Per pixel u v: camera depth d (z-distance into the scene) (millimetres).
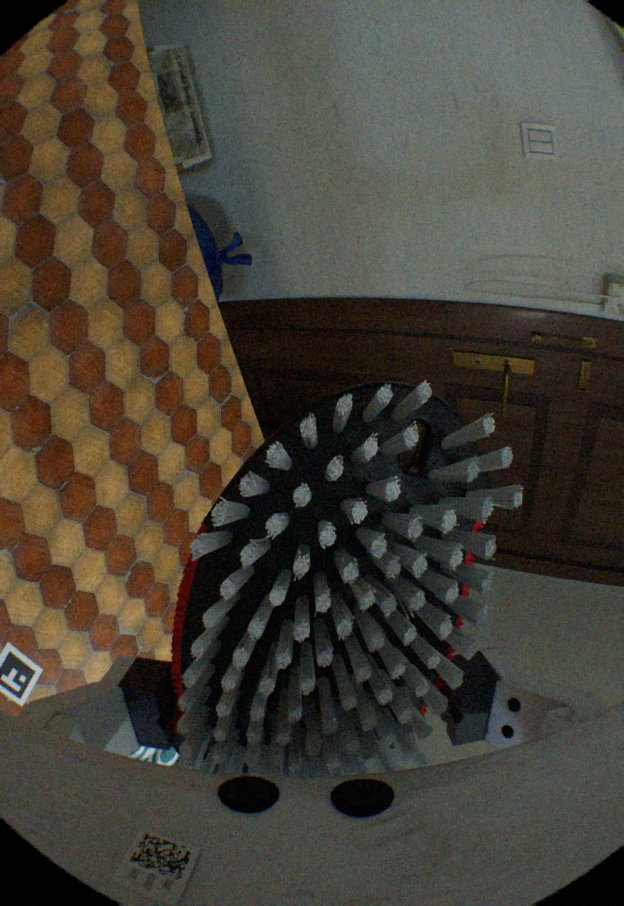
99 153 299
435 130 807
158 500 450
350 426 88
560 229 822
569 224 802
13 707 260
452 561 71
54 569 328
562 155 703
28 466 300
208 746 85
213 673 84
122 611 408
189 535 501
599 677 1183
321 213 1078
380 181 953
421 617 79
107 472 383
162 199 387
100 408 367
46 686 306
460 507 80
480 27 566
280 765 72
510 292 989
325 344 1363
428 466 89
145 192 364
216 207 1192
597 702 60
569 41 472
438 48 654
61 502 335
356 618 81
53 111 232
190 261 443
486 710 81
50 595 323
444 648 90
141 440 420
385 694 69
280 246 1199
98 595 378
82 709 66
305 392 1526
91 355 349
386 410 89
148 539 440
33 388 297
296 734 77
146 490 433
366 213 1027
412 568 70
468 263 994
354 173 965
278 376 1539
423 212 961
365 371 1362
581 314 924
